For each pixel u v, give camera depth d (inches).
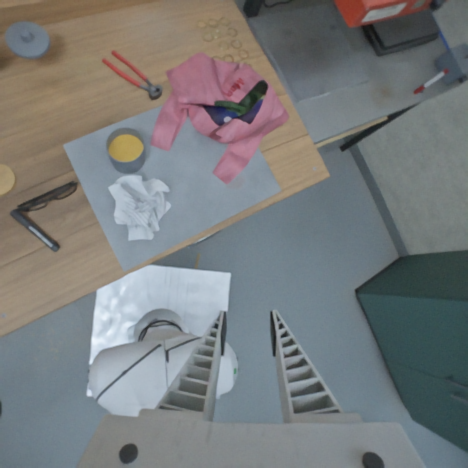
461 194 54.22
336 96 36.70
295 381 5.77
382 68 39.87
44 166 24.41
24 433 49.58
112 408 15.92
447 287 48.01
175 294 32.32
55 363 52.61
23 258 23.07
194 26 30.03
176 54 29.04
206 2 30.85
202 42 30.01
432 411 59.34
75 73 26.08
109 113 26.49
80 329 54.69
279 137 30.83
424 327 51.75
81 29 26.74
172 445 3.34
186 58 29.27
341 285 70.79
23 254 23.11
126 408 15.60
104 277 24.66
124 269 25.04
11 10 23.38
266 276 66.01
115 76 27.07
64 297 23.58
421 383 58.90
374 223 75.84
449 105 49.18
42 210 23.95
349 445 3.25
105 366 16.46
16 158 23.84
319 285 69.19
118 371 16.32
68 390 52.55
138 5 28.65
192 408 5.17
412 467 2.95
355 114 37.14
